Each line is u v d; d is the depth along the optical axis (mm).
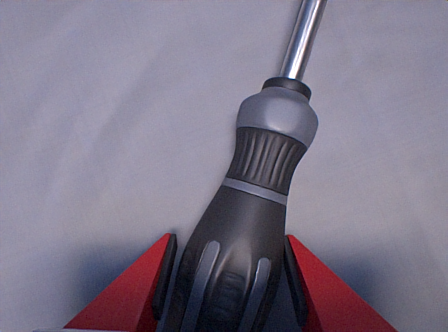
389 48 116
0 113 126
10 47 127
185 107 121
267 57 119
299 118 88
